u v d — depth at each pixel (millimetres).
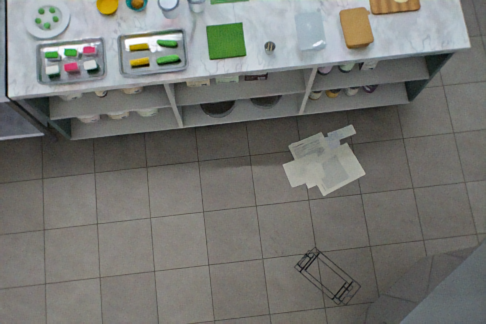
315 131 3040
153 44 2259
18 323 2792
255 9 2298
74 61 2242
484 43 3168
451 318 1963
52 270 2858
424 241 2882
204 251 2877
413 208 2927
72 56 2225
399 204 2933
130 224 2916
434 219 2911
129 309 2805
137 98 2607
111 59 2245
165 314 2798
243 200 2945
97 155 3014
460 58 3145
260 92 2610
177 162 3001
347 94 2953
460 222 2906
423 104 3076
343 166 2984
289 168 2987
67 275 2851
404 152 3006
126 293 2825
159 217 2925
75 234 2905
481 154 3000
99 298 2820
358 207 2930
